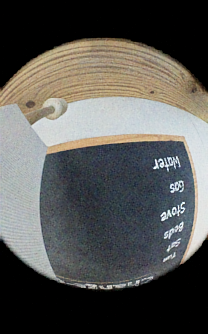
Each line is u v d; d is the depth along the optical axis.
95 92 0.105
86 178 0.077
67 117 0.111
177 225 0.057
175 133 0.100
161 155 0.081
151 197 0.070
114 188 0.074
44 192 0.073
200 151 0.091
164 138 0.088
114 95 0.115
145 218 0.065
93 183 0.076
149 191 0.072
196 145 0.095
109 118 0.106
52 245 0.055
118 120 0.105
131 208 0.068
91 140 0.088
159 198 0.069
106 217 0.067
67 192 0.074
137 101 0.120
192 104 0.087
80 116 0.109
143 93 0.105
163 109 0.117
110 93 0.110
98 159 0.081
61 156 0.084
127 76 0.074
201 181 0.076
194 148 0.093
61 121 0.109
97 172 0.078
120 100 0.119
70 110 0.115
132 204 0.069
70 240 0.059
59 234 0.061
